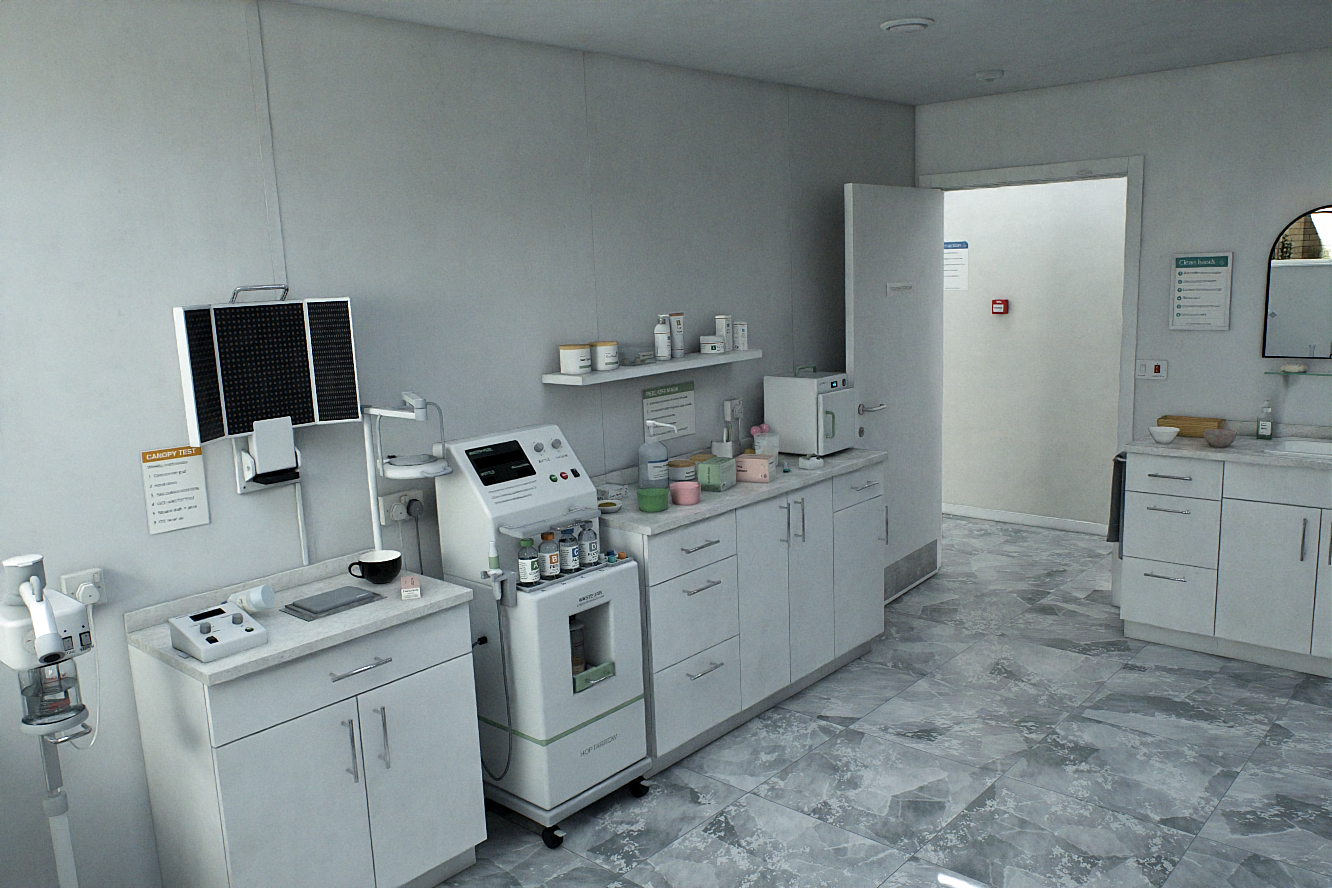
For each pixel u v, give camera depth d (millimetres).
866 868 2975
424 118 3152
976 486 6753
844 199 4902
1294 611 4111
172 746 2549
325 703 2583
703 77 4080
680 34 3398
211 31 2658
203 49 2648
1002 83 4694
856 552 4306
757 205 4411
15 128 2355
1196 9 3339
